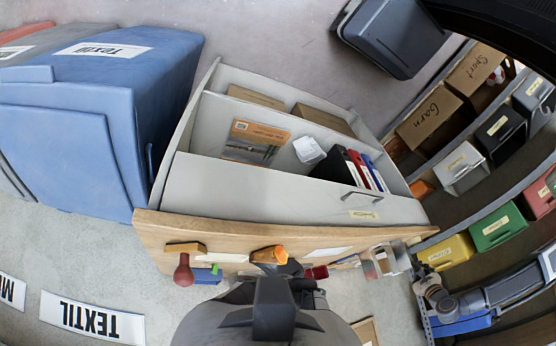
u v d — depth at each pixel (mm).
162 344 354
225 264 407
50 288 241
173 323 422
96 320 285
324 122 930
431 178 1080
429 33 530
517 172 680
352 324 671
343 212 406
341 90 1058
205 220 242
